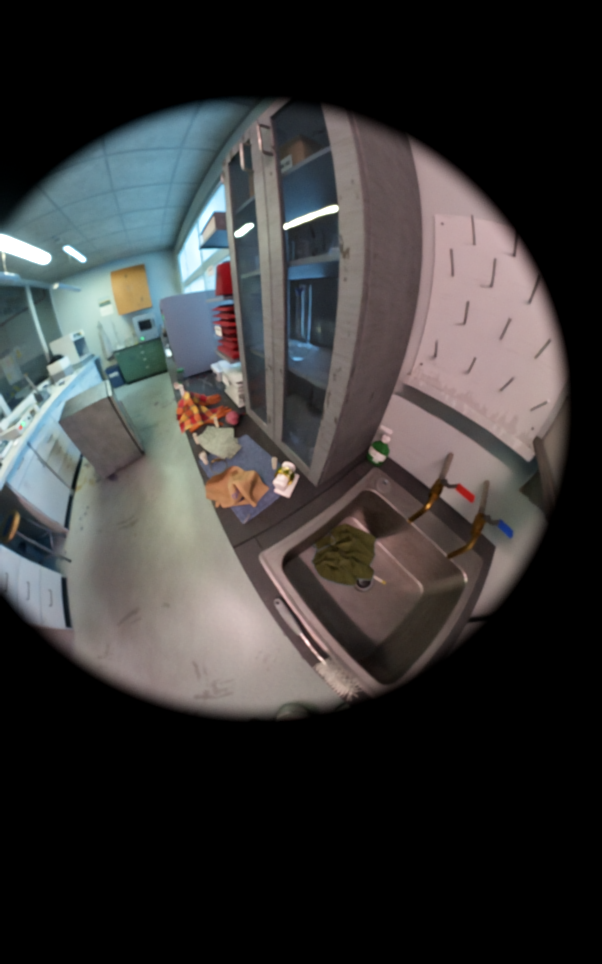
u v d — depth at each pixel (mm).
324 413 417
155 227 1746
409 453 536
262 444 754
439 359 353
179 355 1256
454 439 366
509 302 115
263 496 550
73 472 1459
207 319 1225
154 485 1539
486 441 265
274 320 459
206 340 1305
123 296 2805
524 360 123
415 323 389
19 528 601
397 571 398
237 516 497
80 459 1739
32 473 822
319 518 469
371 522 546
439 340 334
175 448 1959
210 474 634
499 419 217
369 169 96
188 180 870
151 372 3796
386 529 482
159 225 1722
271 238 328
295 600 288
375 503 519
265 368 601
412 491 477
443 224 158
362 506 574
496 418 225
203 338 1285
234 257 499
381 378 408
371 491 522
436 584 255
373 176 105
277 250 333
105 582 719
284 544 417
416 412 479
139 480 1580
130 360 3404
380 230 173
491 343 200
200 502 1403
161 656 366
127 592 708
